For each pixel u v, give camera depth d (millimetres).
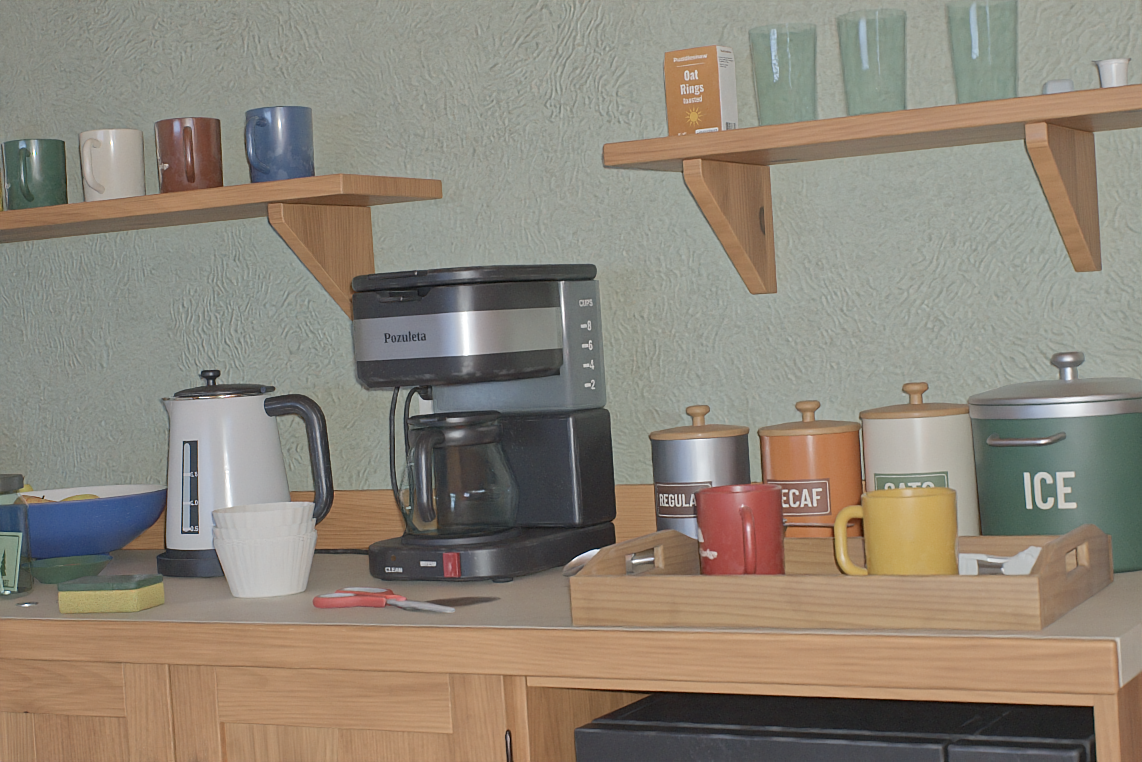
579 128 2424
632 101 2387
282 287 2647
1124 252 2122
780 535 1881
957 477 2087
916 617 1658
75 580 2136
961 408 2090
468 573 2131
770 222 2298
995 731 1732
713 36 2333
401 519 2552
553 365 2212
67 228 2633
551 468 2260
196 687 2013
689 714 1891
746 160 2210
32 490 2783
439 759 1890
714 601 1738
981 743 1697
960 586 1640
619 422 2419
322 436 2403
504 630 1810
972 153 2195
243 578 2142
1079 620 1656
